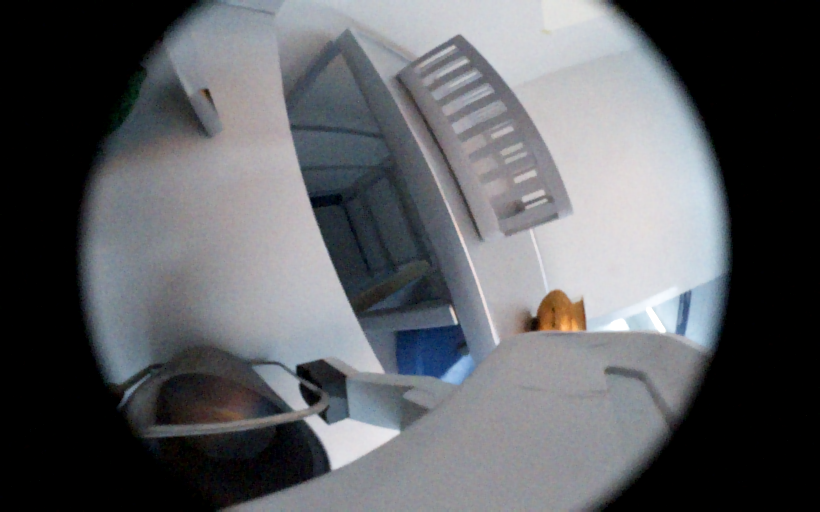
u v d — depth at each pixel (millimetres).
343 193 1190
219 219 80
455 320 193
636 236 438
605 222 519
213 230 76
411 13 208
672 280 327
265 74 109
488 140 497
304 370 56
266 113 109
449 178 220
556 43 276
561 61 364
